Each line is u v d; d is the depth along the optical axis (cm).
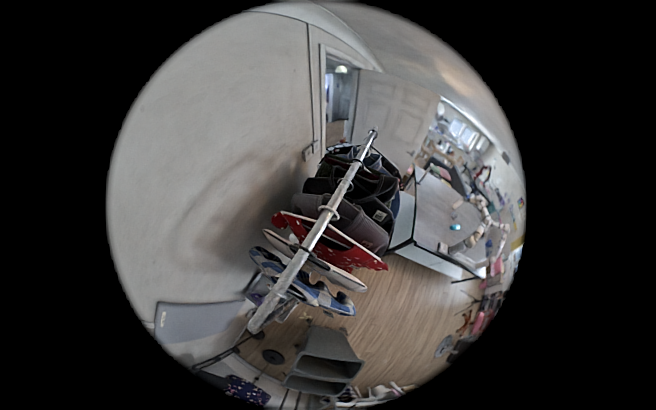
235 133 33.2
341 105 394.4
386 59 68.6
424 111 83.2
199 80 10.7
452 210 105.3
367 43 37.2
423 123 96.2
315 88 52.8
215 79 14.6
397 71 115.8
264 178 58.3
